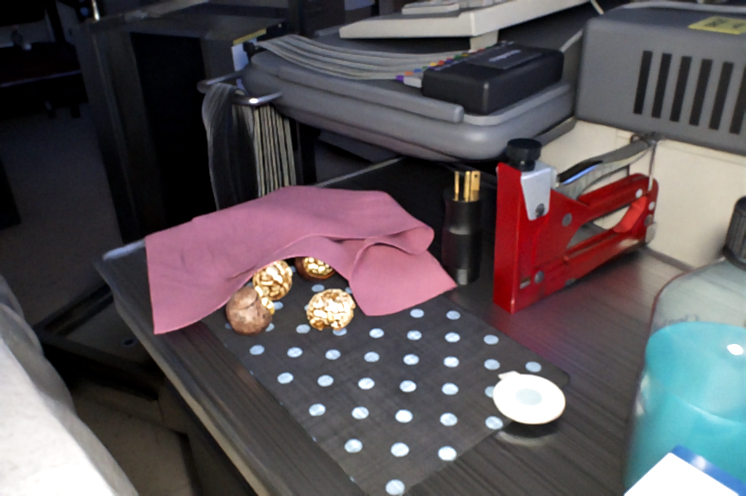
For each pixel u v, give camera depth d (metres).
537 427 0.422
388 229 0.603
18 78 2.580
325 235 0.571
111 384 1.447
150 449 1.428
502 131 0.560
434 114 0.569
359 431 0.421
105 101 1.556
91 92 1.562
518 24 0.854
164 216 1.732
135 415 1.496
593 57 0.598
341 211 0.658
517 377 0.451
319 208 0.667
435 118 0.571
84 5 2.676
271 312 0.508
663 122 0.577
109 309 1.680
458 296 0.552
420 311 0.531
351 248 0.600
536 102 0.591
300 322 0.524
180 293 0.563
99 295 1.713
